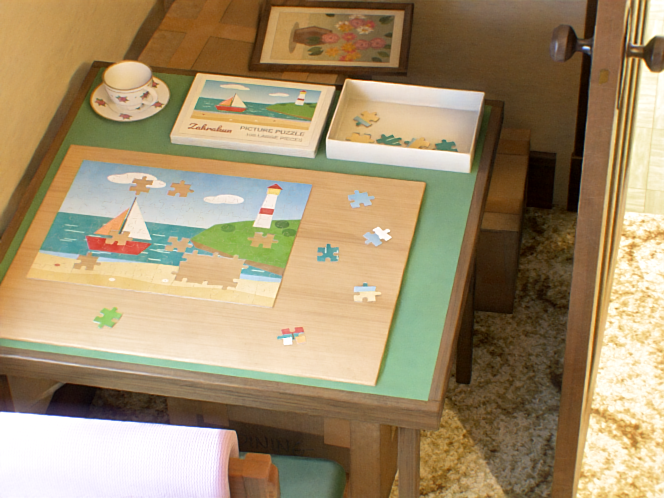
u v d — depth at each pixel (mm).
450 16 3557
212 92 3011
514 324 3565
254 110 2969
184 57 3326
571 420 2840
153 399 3436
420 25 3588
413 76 3683
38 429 1999
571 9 3485
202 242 2731
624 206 3674
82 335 2584
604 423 3352
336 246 2717
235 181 2842
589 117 2406
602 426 3347
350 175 2848
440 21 3571
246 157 2902
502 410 3386
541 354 3498
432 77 3675
